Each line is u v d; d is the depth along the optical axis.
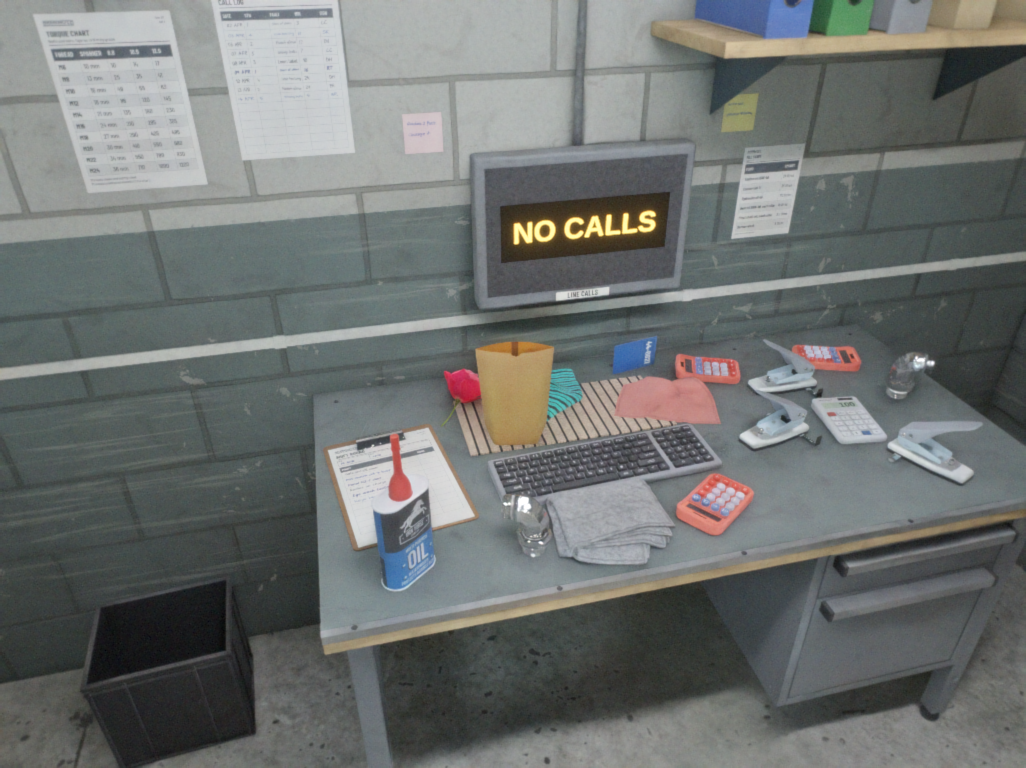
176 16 1.277
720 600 1.798
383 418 1.621
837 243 1.840
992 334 2.127
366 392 1.711
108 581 1.838
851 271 1.892
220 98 1.356
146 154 1.373
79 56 1.272
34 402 1.563
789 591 1.485
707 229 1.734
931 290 1.989
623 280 1.632
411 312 1.663
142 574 1.851
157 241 1.457
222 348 1.596
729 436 1.557
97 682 1.573
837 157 1.718
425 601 1.185
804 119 1.651
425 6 1.359
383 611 1.168
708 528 1.301
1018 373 2.159
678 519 1.343
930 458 1.450
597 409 1.637
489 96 1.466
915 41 1.286
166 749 1.731
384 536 1.144
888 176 1.777
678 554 1.269
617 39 1.469
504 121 1.498
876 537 1.325
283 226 1.500
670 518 1.345
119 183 1.387
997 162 1.831
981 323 2.094
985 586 1.499
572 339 1.799
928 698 1.796
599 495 1.350
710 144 1.628
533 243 1.536
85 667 1.605
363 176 1.487
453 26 1.387
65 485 1.677
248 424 1.708
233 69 1.337
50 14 1.233
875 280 1.927
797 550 1.289
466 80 1.441
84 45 1.266
